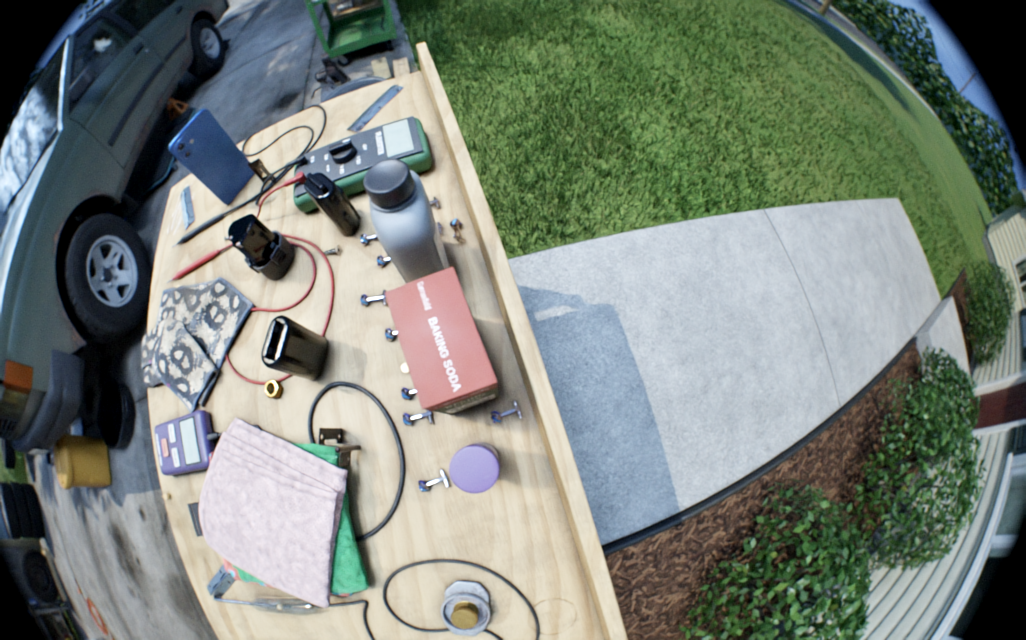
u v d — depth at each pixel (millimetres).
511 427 336
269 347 260
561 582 299
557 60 1639
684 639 939
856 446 1103
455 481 239
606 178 1376
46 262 448
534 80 1543
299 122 439
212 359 343
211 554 286
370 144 372
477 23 1756
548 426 278
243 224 291
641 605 991
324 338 346
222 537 249
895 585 516
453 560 301
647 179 1377
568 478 268
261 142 432
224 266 377
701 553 1046
